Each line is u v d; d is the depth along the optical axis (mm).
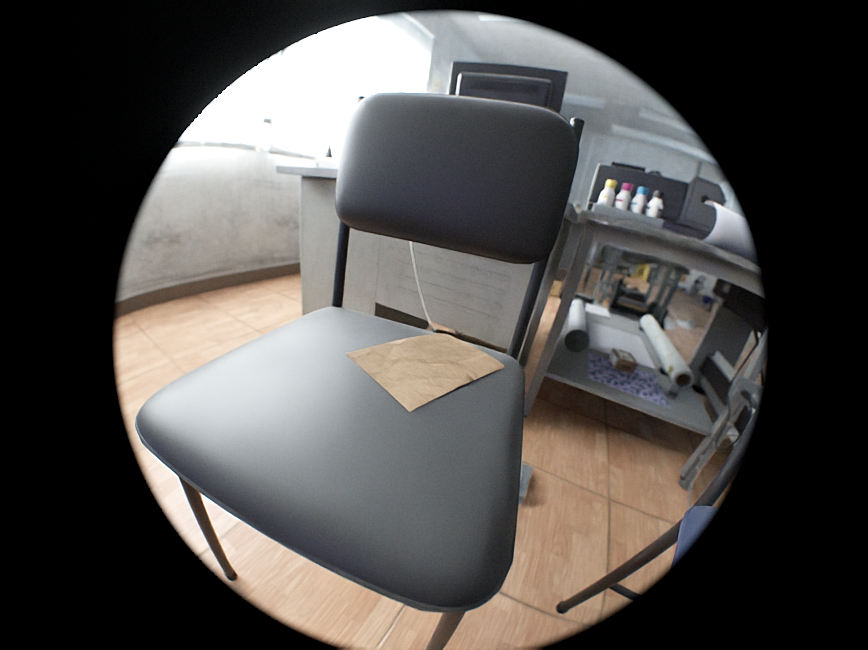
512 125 389
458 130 407
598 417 1162
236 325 1343
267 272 1978
